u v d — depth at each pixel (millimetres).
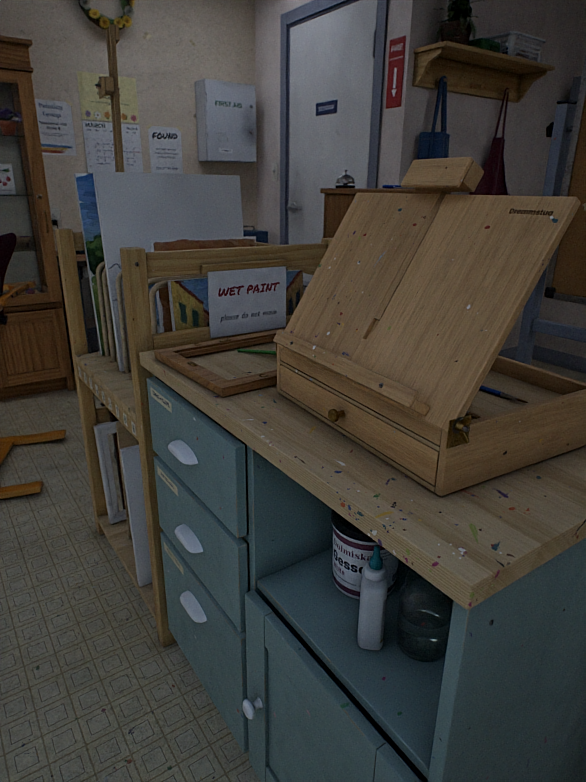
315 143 3239
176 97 3370
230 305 1200
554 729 734
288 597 841
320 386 759
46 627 1451
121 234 1395
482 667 544
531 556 504
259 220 3916
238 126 3495
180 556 1132
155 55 3232
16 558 1718
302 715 794
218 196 1521
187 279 1210
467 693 542
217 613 997
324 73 3059
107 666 1335
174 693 1266
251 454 799
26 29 2846
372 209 791
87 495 2073
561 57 3167
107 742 1152
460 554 495
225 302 1190
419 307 647
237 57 3509
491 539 517
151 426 1116
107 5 3019
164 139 3402
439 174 660
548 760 761
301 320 823
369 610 722
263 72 3535
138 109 3267
